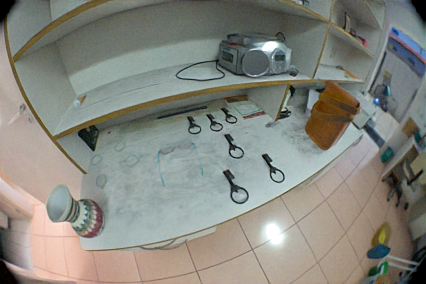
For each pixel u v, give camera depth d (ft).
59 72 0.989
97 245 0.897
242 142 1.871
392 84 7.015
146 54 1.571
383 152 4.166
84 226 0.777
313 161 1.652
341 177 3.935
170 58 1.746
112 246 0.933
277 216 3.292
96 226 0.869
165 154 1.723
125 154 1.702
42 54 0.593
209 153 1.745
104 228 1.041
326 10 0.963
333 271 1.879
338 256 2.151
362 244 2.099
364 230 2.401
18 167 0.971
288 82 1.646
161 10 1.215
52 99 0.904
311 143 1.872
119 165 1.581
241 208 1.292
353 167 4.168
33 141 1.097
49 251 1.582
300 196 3.629
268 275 2.247
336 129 1.468
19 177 1.038
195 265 2.497
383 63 7.218
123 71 1.593
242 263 2.527
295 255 2.502
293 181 1.472
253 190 1.420
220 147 1.811
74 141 1.305
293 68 1.865
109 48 1.283
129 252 2.519
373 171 3.900
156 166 1.601
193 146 1.816
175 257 2.601
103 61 1.359
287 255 2.540
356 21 1.812
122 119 2.102
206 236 3.003
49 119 0.856
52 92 0.896
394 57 5.197
